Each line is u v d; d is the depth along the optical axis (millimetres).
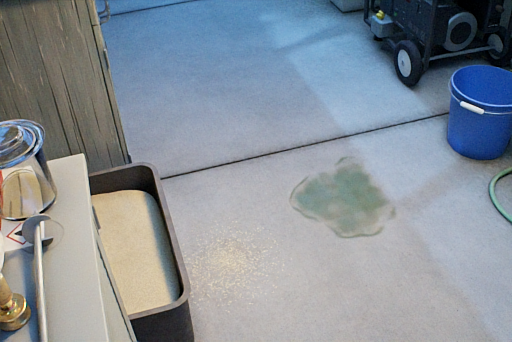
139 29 3039
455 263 1706
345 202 1935
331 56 2717
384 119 2300
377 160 2102
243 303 1632
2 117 1595
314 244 1796
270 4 3214
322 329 1552
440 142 2170
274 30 2954
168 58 2769
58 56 1536
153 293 1467
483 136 1992
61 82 1588
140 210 1711
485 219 1843
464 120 1997
